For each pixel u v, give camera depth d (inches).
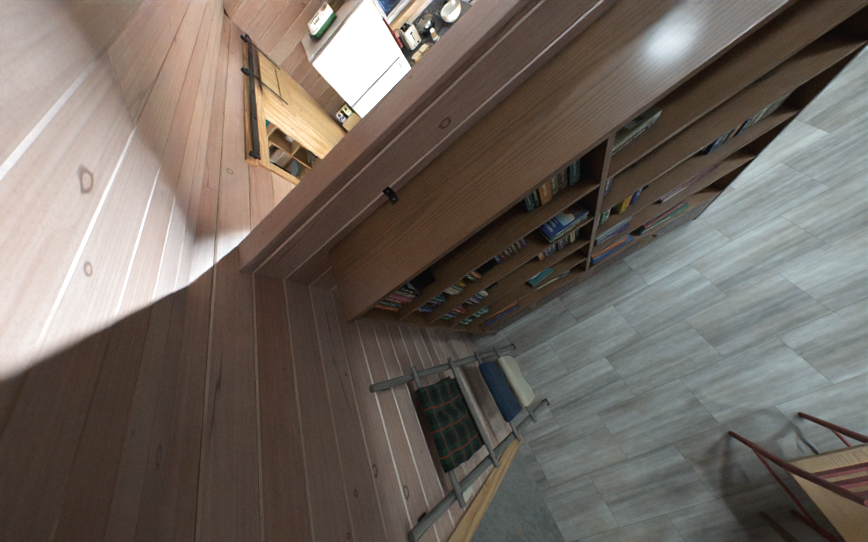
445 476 43.68
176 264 24.66
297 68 113.54
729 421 61.15
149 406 17.40
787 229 65.79
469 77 27.07
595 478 69.77
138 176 17.32
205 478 21.07
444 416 45.82
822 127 68.16
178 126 27.50
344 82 100.78
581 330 81.60
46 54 9.86
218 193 40.67
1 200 7.84
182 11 31.56
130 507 14.41
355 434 34.59
